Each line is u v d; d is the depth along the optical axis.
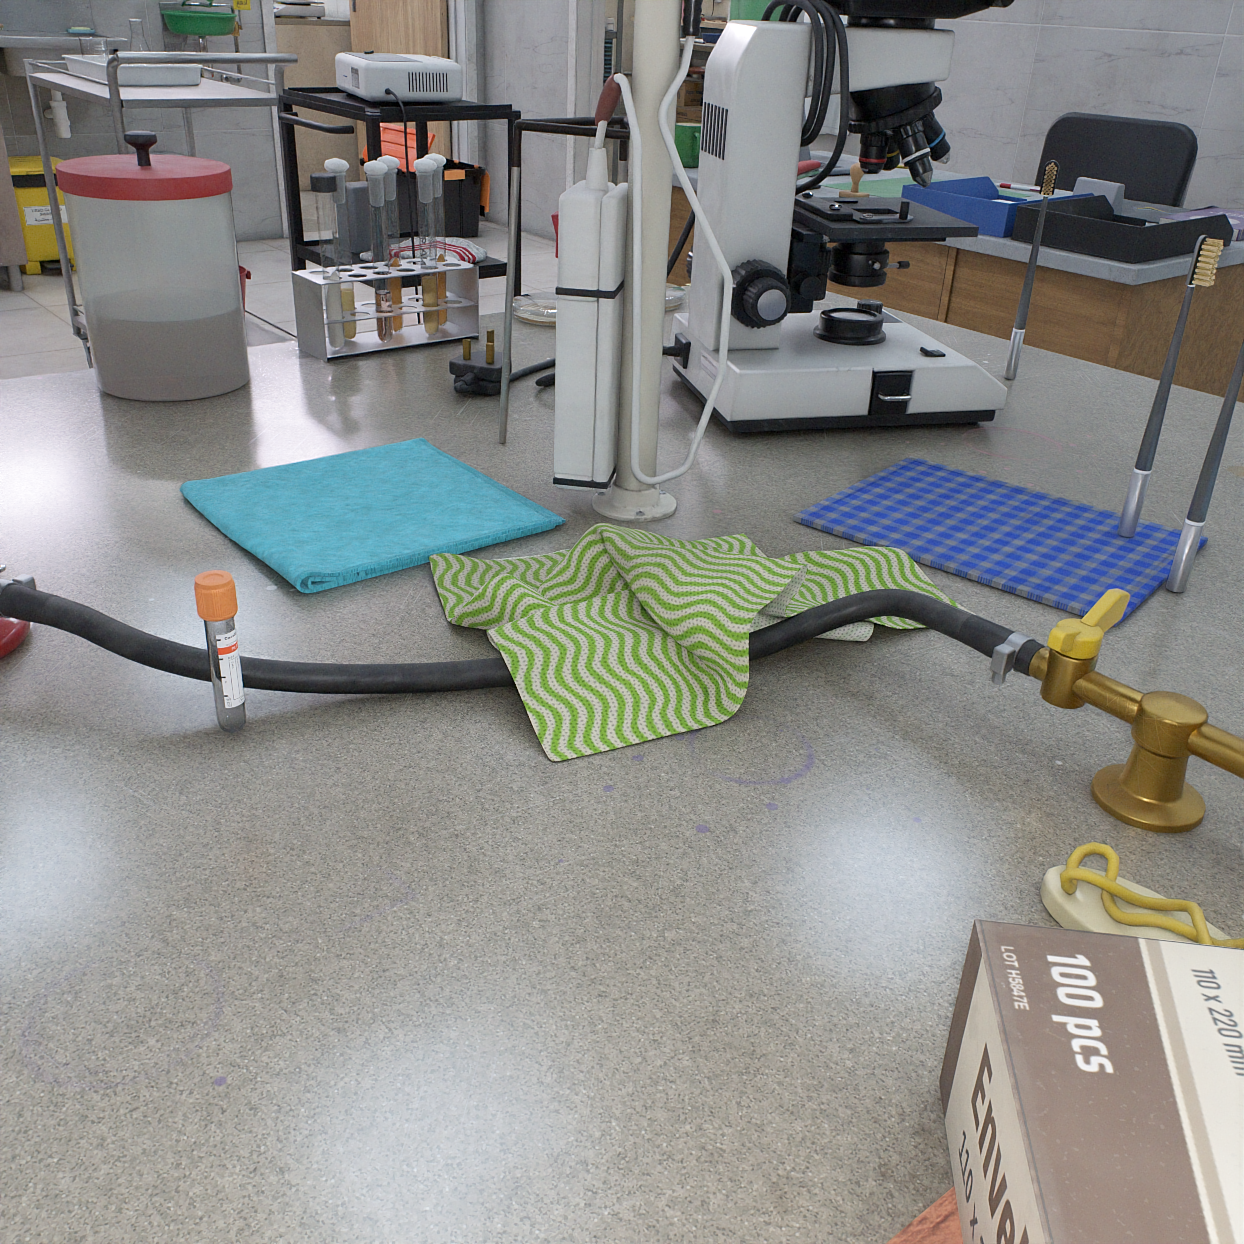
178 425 0.941
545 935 0.458
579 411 0.781
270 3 5.406
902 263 1.032
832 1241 0.352
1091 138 3.156
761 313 0.926
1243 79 3.436
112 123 5.209
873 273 1.004
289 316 4.567
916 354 1.002
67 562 0.722
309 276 1.098
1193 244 2.242
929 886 0.493
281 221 5.822
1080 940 0.363
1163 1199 0.287
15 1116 0.379
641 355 0.775
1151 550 0.792
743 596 0.611
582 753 0.564
